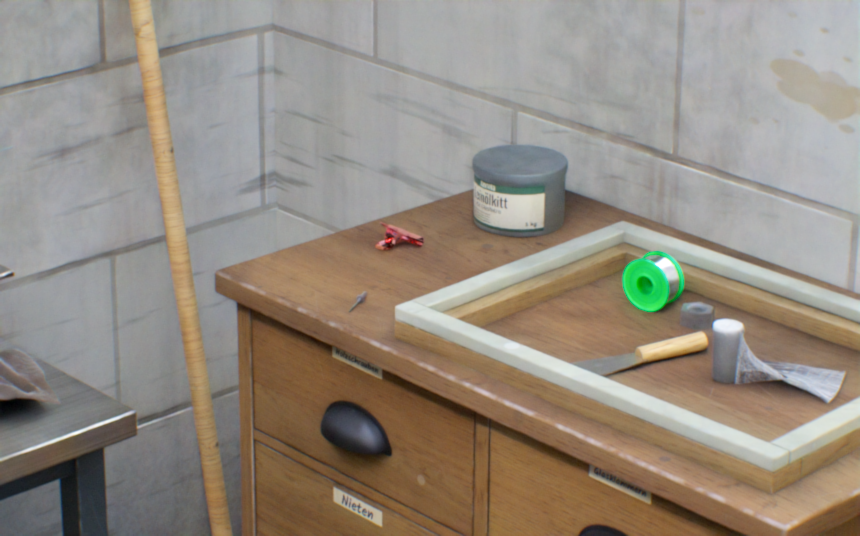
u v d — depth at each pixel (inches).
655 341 90.70
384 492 93.77
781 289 92.78
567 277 94.93
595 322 92.37
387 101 116.52
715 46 99.76
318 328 92.81
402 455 92.30
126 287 120.14
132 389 122.35
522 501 87.63
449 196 105.52
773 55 97.53
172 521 126.89
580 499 85.20
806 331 91.50
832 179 96.87
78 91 114.59
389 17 114.90
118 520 124.18
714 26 99.52
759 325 92.22
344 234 101.03
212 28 119.24
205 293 123.96
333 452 95.63
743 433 80.22
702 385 86.99
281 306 94.27
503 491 88.29
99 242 118.13
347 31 117.46
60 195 115.62
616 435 83.05
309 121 121.53
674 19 101.14
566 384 84.66
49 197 115.19
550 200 100.71
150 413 123.68
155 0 116.25
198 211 122.05
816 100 96.45
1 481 93.57
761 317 92.96
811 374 87.79
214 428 114.67
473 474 89.42
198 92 119.81
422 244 99.79
